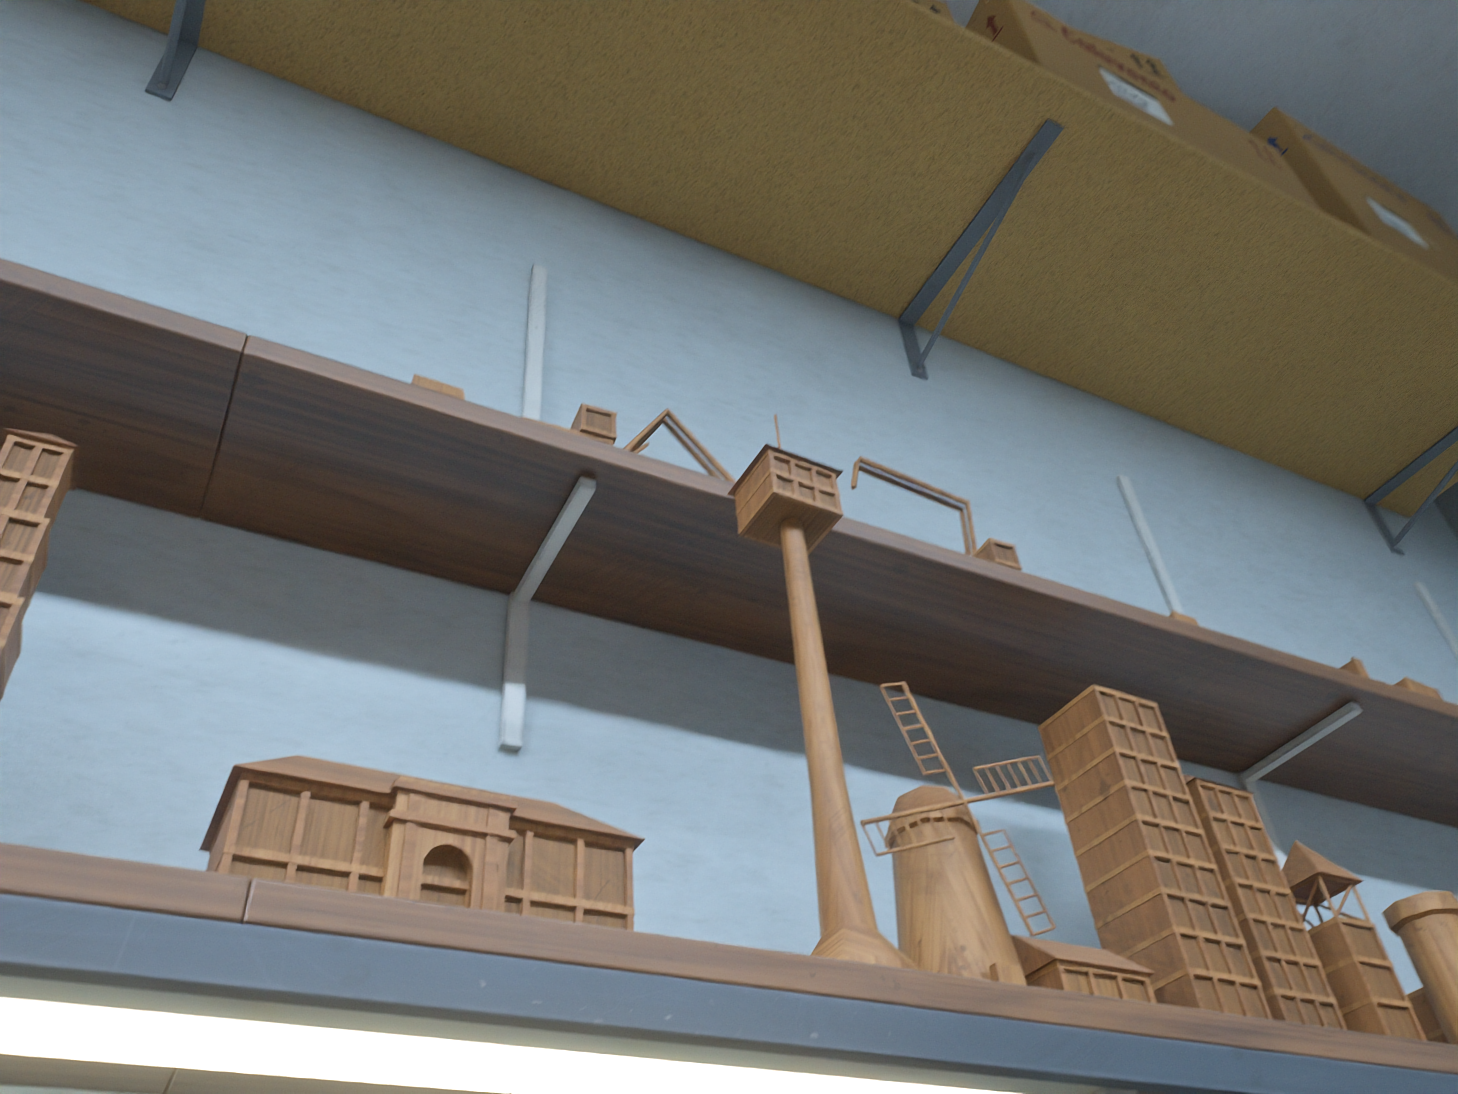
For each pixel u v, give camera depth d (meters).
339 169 1.180
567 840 0.637
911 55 1.253
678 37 1.222
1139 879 0.859
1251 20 1.768
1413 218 1.752
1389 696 1.137
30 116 1.025
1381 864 1.253
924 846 0.786
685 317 1.299
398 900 0.493
